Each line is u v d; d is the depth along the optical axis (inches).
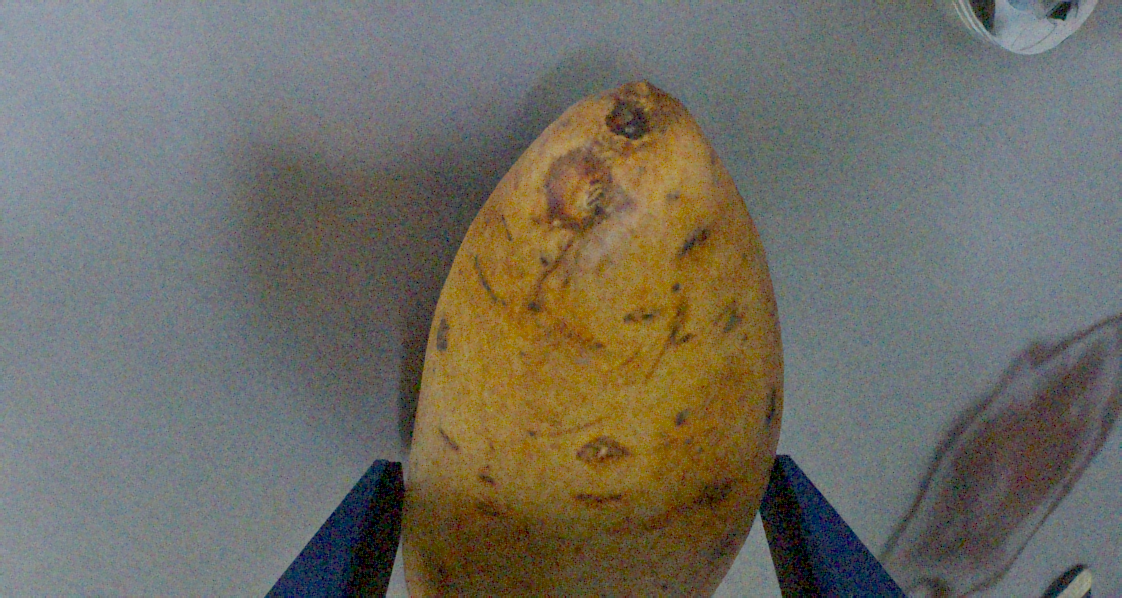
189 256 4.56
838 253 6.77
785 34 5.68
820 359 7.20
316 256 4.89
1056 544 11.46
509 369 3.81
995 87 6.85
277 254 4.78
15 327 4.27
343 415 5.39
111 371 4.61
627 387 3.71
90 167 4.14
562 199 3.55
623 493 3.93
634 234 3.43
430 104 4.82
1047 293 8.52
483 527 4.13
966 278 7.71
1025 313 8.45
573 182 3.52
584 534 4.01
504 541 4.11
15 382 4.39
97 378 4.59
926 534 9.36
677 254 3.52
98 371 4.58
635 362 3.66
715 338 3.77
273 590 4.05
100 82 4.00
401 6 4.51
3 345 4.28
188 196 4.43
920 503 8.92
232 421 5.07
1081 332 9.23
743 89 5.71
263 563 5.58
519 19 4.83
